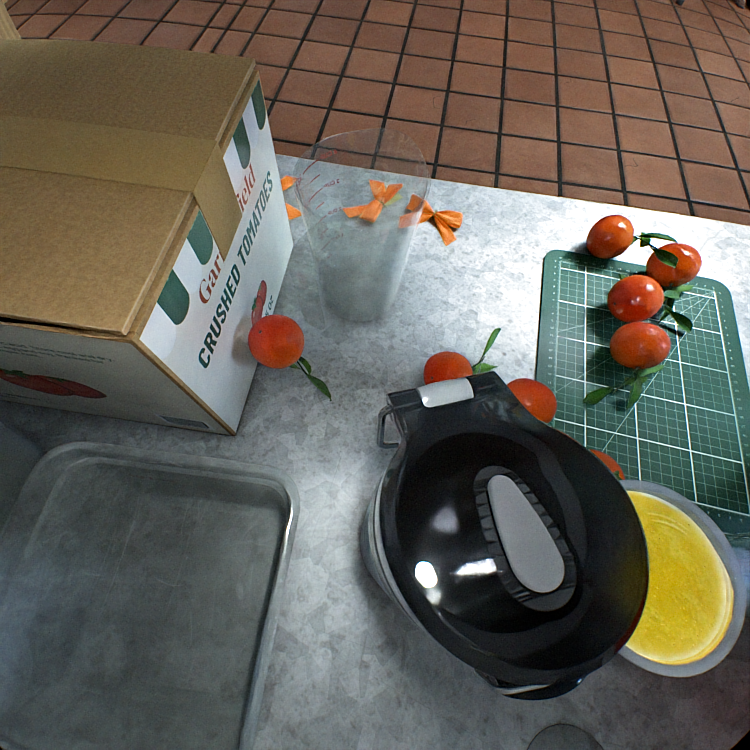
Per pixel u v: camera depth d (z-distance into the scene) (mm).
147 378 253
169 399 290
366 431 379
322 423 381
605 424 387
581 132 1020
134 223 226
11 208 228
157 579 320
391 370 408
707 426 389
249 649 302
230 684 292
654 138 1018
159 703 286
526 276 468
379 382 402
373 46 1166
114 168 243
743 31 1332
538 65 1148
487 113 1044
